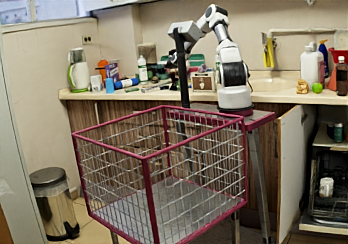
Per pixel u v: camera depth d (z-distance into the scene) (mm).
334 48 2111
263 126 1966
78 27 2791
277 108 1895
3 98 1734
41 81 2497
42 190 2125
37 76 2460
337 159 2267
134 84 2593
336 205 1759
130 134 2470
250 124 1453
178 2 2679
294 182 1813
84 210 2640
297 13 2258
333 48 2129
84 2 2799
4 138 1750
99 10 2931
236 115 1454
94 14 2970
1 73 1711
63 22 2624
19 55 2299
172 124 2258
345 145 1830
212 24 1758
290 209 1814
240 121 1500
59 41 2623
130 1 2577
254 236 1842
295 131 1741
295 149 1768
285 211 1747
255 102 1950
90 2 2768
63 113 2712
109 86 2421
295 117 1723
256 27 2436
